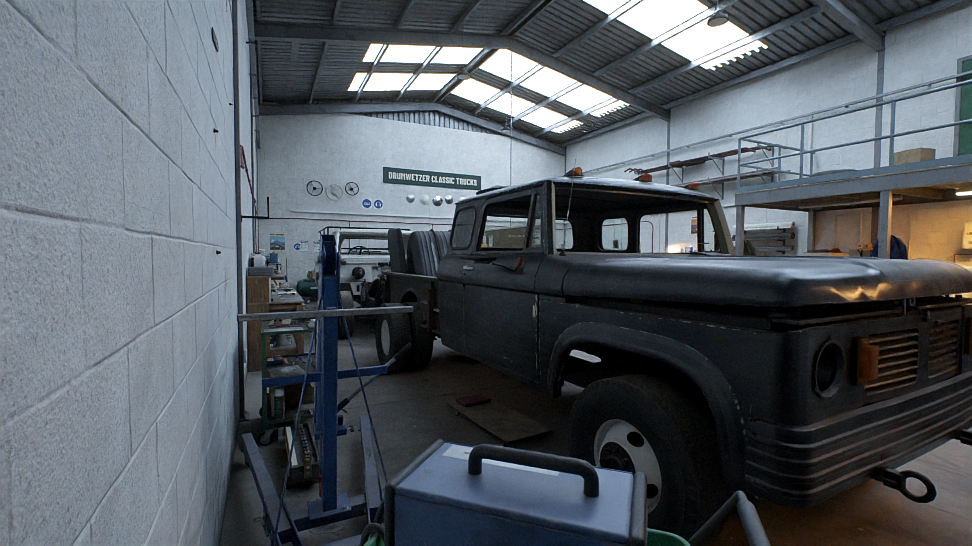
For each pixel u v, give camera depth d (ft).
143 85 2.912
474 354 11.129
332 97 42.240
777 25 27.639
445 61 37.496
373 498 6.972
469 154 49.328
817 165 29.830
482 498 2.035
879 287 5.067
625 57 33.738
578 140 51.710
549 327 8.191
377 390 14.553
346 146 43.406
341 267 25.463
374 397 13.834
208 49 6.396
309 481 8.568
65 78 1.761
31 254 1.485
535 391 14.520
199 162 5.340
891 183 19.944
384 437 10.799
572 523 1.848
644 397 6.285
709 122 37.018
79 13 1.911
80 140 1.894
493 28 32.429
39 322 1.532
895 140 26.122
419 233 18.638
